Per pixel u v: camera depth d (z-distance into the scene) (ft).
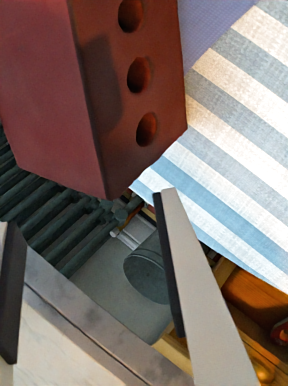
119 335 1.562
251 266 0.715
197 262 0.273
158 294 5.056
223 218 0.692
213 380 0.210
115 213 5.128
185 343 3.920
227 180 0.646
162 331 4.980
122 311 4.984
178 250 0.284
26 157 0.581
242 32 0.506
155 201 0.328
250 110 0.560
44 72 0.461
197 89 0.588
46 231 4.769
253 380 0.206
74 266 4.665
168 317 5.102
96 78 0.444
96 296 4.997
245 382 0.206
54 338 1.572
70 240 4.798
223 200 0.672
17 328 0.295
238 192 0.646
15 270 0.318
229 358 0.218
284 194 0.601
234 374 0.210
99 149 0.485
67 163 0.532
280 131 0.552
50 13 0.407
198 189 0.689
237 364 0.214
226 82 0.557
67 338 1.501
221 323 0.235
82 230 4.918
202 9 0.511
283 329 4.739
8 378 0.274
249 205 0.648
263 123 0.560
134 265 5.099
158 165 0.709
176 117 0.593
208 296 0.251
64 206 5.297
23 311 1.600
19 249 0.336
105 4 0.422
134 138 0.530
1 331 0.269
